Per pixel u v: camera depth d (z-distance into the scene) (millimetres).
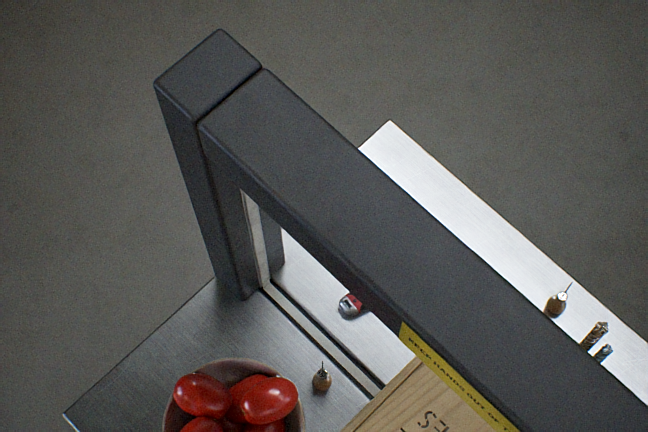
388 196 779
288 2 2341
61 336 2034
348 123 2219
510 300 747
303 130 801
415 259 759
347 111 2231
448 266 757
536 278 1280
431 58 2283
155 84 818
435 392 1125
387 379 1230
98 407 1217
